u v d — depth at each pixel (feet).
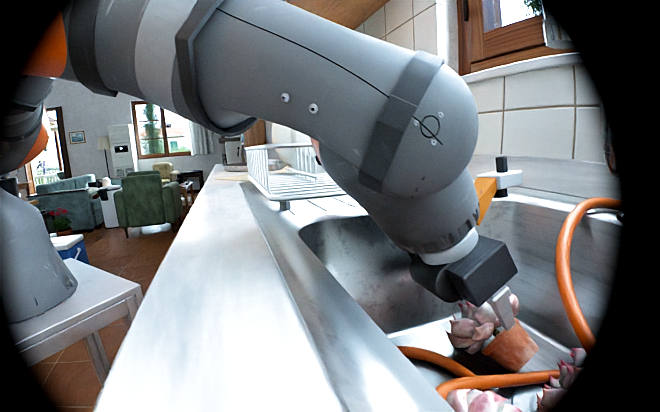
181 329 0.444
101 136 19.639
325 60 0.557
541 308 1.120
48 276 1.622
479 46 2.001
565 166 1.330
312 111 0.584
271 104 0.616
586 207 0.919
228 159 18.410
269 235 0.896
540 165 1.474
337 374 0.334
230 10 0.598
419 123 0.570
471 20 2.015
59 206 11.277
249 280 0.610
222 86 0.641
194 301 0.531
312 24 0.579
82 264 2.326
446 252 0.877
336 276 1.109
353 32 0.578
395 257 1.172
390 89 0.554
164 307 0.511
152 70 0.657
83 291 1.832
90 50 0.614
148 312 0.494
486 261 0.805
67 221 10.440
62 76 0.690
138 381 0.332
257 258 0.732
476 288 0.812
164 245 9.873
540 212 1.120
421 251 0.864
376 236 1.128
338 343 0.390
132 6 0.576
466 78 1.936
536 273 1.147
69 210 11.443
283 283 0.590
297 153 1.954
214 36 0.603
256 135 11.427
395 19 2.669
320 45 0.560
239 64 0.603
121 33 0.602
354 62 0.553
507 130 1.723
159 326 0.452
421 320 1.280
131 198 10.515
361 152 0.603
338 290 0.536
